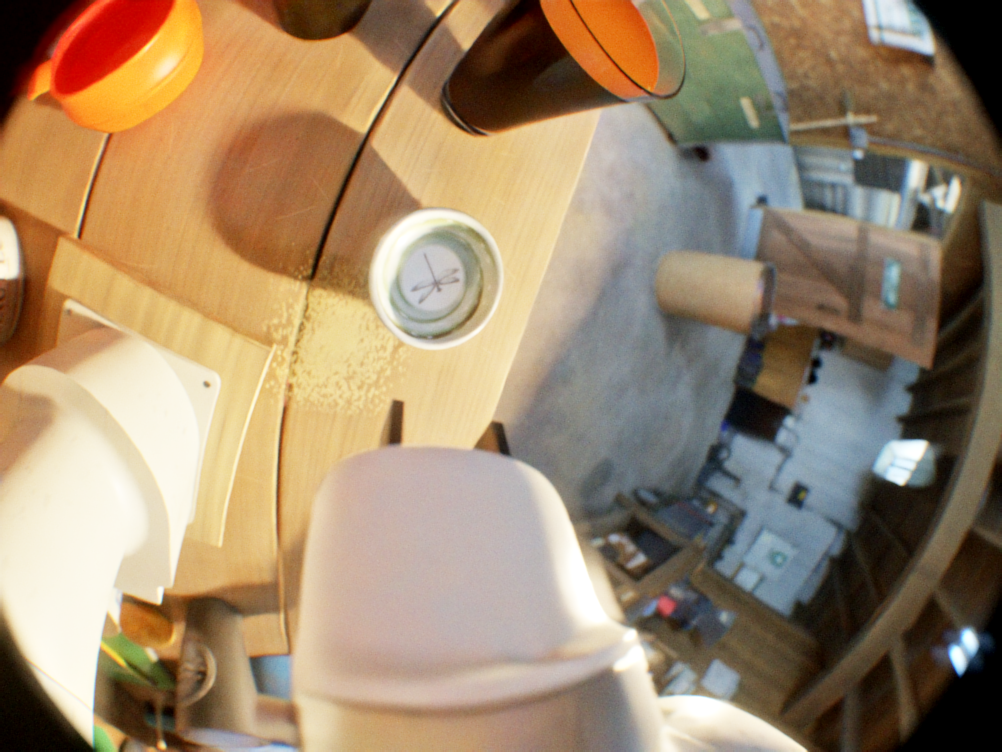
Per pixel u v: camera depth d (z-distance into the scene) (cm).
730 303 130.4
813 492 267.8
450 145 19.1
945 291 84.8
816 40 41.5
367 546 5.0
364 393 22.0
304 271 17.1
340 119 14.6
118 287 9.1
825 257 169.0
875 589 85.1
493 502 6.5
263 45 9.4
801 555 253.2
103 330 8.5
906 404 176.0
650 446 238.6
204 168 11.2
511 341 27.7
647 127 129.6
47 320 5.7
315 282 17.9
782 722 56.3
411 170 18.4
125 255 9.7
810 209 431.9
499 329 26.6
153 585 8.0
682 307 159.1
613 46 8.9
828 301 167.9
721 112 97.8
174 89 6.9
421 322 21.7
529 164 22.7
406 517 5.6
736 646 132.6
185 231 11.9
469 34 15.7
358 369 21.2
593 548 151.7
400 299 20.4
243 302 15.6
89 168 5.6
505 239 24.1
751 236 229.5
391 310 19.9
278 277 16.4
